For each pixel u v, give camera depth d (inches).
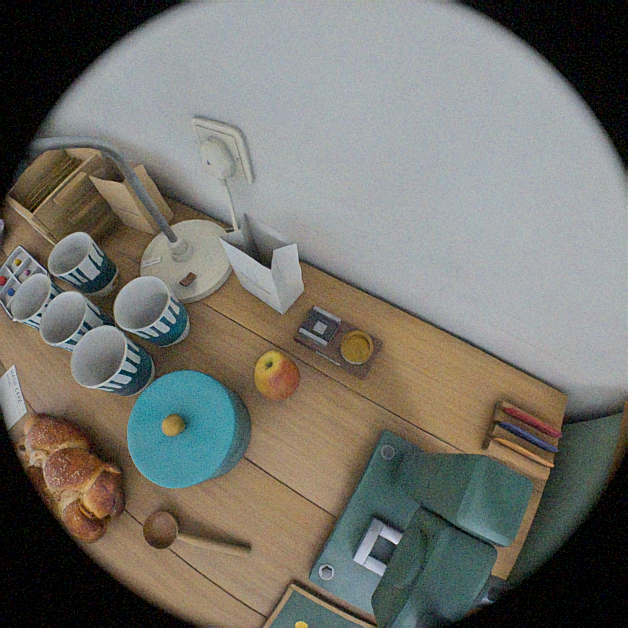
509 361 17.08
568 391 16.04
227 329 17.82
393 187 11.57
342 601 11.93
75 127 21.69
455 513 6.68
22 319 14.62
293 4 7.44
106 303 18.73
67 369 16.79
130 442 11.94
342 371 16.64
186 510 13.69
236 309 18.39
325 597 12.03
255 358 17.03
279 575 12.48
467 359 16.81
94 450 14.40
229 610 11.68
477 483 6.85
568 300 11.10
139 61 12.16
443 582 6.20
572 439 16.34
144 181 18.29
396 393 16.08
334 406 15.84
